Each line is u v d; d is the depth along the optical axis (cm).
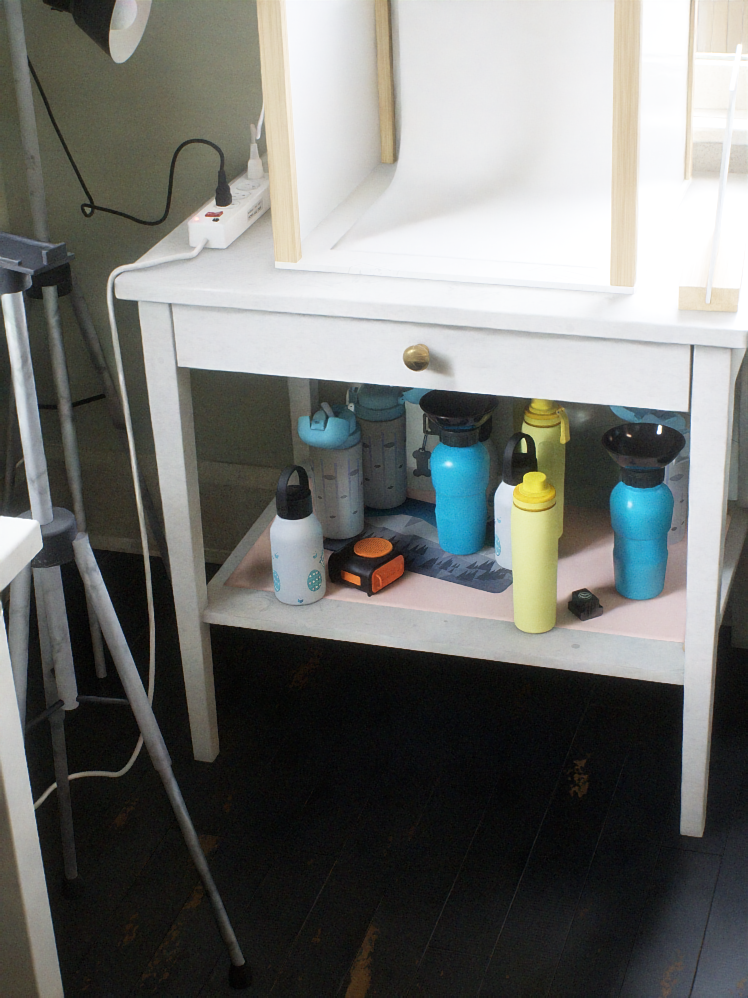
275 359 234.8
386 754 269.9
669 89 237.2
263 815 258.2
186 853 251.4
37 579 209.1
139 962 232.4
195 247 244.2
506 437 297.2
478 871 245.5
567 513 280.3
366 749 271.2
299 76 234.2
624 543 253.0
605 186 254.0
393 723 276.9
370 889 243.2
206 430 313.9
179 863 249.5
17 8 254.5
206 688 264.0
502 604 257.4
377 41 262.2
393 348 229.0
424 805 258.8
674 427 261.9
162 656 296.2
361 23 255.5
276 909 240.4
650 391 221.3
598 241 237.3
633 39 209.0
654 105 227.3
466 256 234.3
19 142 299.3
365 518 280.9
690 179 258.9
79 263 306.3
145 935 236.8
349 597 260.8
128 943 235.6
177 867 248.8
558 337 221.7
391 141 268.5
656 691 281.5
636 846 248.8
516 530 243.5
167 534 252.9
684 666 241.6
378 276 231.9
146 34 283.9
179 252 242.7
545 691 282.8
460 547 268.3
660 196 239.2
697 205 251.0
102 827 257.2
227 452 314.6
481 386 227.8
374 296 225.9
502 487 261.5
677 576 262.2
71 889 242.9
